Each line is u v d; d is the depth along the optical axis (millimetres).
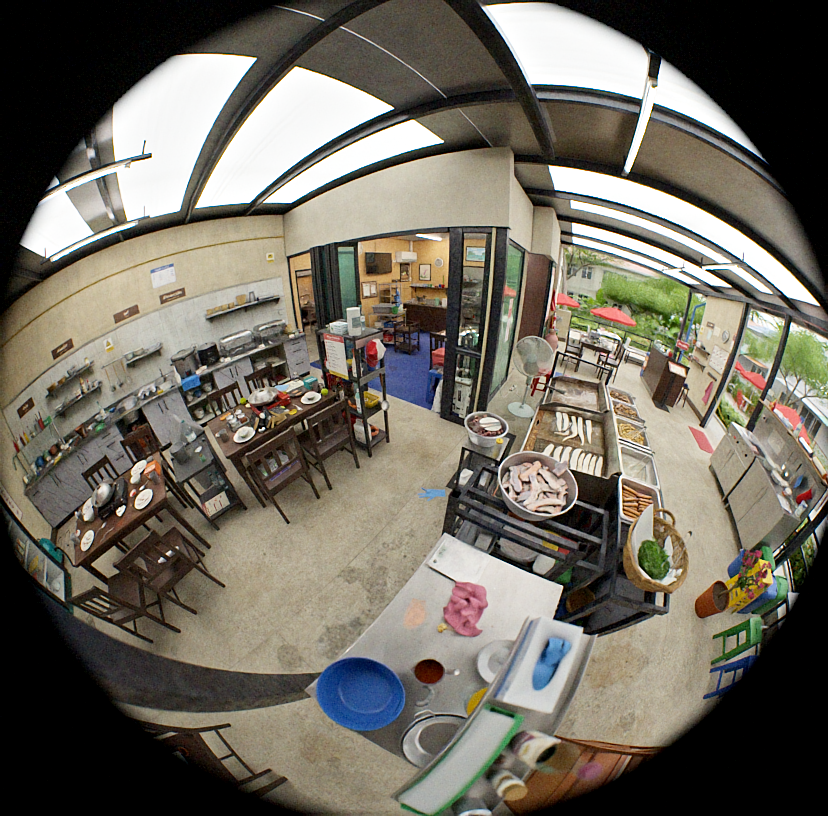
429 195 1897
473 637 596
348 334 2005
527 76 339
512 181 1491
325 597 1311
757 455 921
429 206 1965
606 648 772
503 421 1688
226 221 2429
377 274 5721
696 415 3177
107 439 1494
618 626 593
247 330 3246
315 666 858
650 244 2357
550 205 2759
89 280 923
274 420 1805
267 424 1760
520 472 1245
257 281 3380
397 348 5410
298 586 1350
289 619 1115
